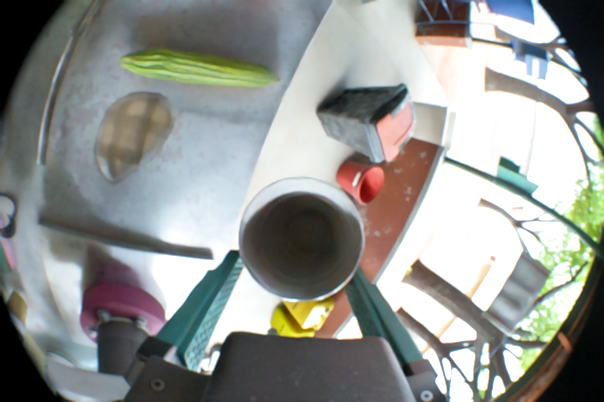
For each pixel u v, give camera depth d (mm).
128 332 183
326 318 1674
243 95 240
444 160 1182
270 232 178
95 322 166
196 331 61
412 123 959
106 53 116
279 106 274
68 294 159
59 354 134
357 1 934
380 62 1274
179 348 50
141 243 238
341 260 145
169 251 265
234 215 309
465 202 5319
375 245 1475
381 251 1426
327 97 1186
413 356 55
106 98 144
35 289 112
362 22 1038
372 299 96
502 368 1326
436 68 1706
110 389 86
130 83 155
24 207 93
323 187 134
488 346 2022
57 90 89
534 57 446
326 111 1099
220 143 253
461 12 893
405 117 897
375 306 89
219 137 249
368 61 1217
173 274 271
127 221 216
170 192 240
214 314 81
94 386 72
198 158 244
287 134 1157
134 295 221
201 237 292
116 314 187
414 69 1511
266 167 1176
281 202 160
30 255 107
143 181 213
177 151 225
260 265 140
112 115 157
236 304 1514
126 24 112
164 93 185
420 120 1413
